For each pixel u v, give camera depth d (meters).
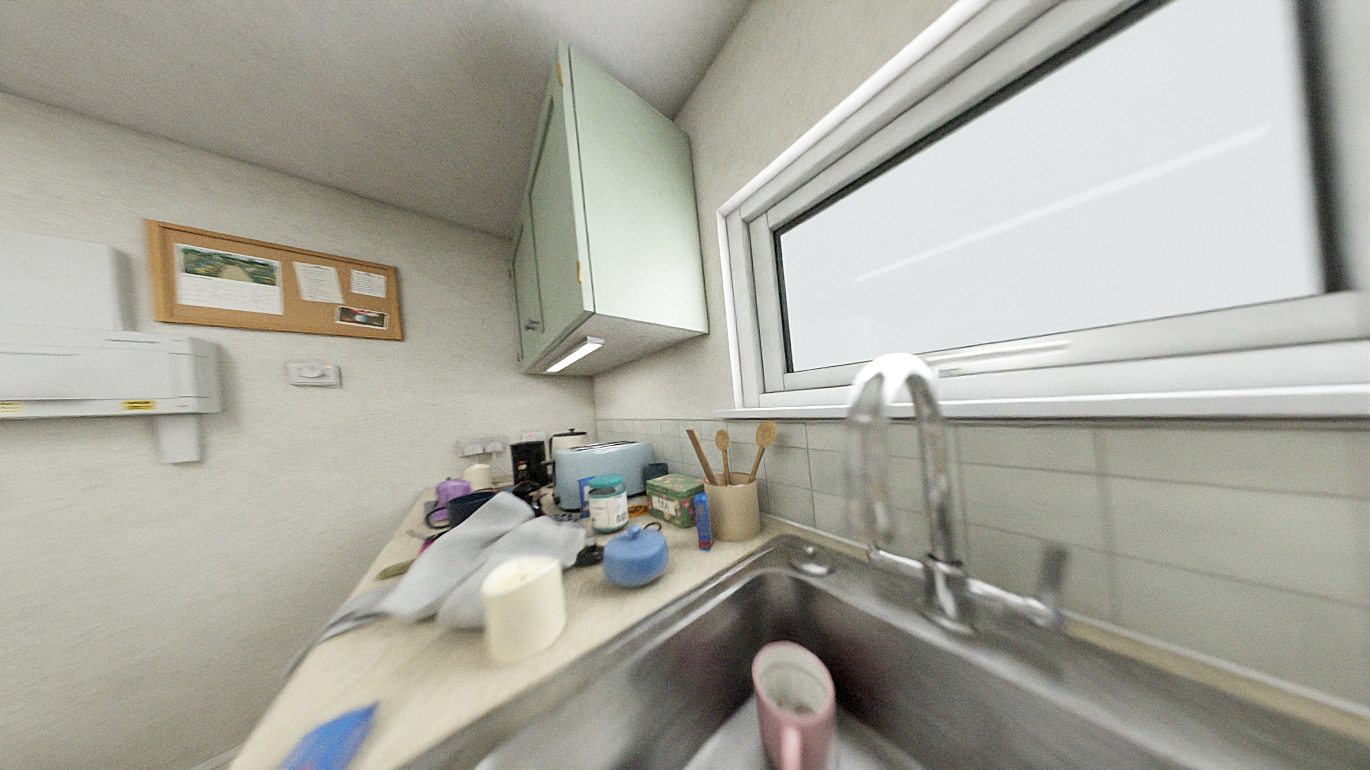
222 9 0.492
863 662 0.306
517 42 0.557
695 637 0.306
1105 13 0.278
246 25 0.513
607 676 0.245
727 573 0.380
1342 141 0.209
